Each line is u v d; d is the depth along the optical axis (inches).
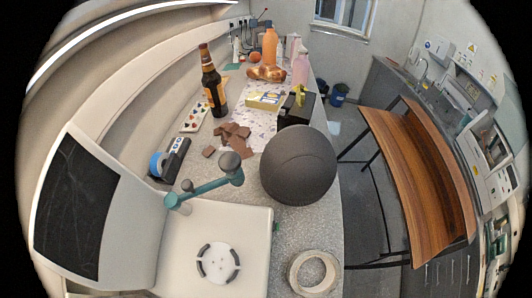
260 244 10.13
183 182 8.62
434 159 21.19
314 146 10.19
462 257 9.93
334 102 78.05
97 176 4.42
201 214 11.20
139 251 6.80
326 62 64.90
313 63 66.81
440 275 14.84
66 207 2.05
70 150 2.61
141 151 14.49
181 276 8.29
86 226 3.10
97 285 2.19
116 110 8.31
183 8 12.22
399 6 22.48
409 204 16.63
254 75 25.37
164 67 13.40
